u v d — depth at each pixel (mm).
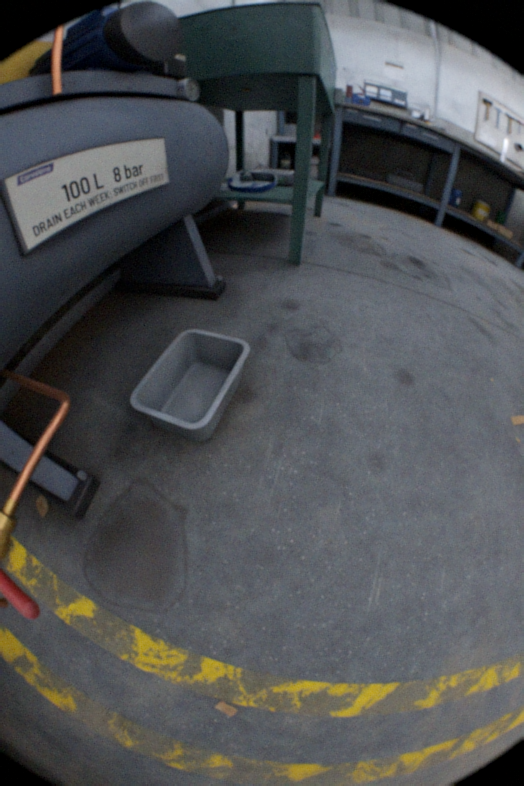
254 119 1021
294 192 557
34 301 199
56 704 120
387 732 117
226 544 314
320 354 512
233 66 239
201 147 305
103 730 113
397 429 411
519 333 637
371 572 284
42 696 121
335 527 325
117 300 651
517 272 1230
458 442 392
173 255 553
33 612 86
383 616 245
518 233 1375
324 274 719
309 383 468
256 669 213
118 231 269
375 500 344
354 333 554
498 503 315
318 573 289
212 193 460
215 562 300
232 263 756
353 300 637
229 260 771
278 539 318
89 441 398
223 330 554
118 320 593
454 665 169
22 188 104
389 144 1382
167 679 197
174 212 382
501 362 527
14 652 159
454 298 709
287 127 1515
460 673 154
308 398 449
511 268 1248
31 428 410
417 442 396
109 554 296
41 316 237
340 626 244
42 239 154
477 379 484
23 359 466
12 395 453
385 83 778
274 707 175
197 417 424
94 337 559
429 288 728
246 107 643
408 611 243
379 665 201
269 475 371
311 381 471
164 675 200
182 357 452
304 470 374
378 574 281
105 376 483
